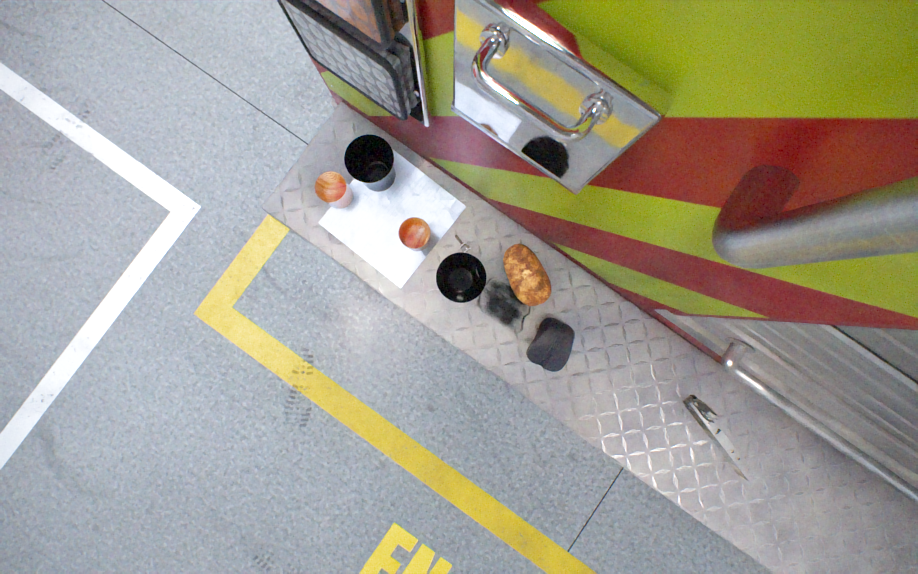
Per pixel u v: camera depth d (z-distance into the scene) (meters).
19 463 1.210
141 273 1.249
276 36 1.303
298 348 1.234
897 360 0.380
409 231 0.671
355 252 0.689
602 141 0.274
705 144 0.258
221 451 1.212
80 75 1.294
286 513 1.200
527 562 1.190
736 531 0.658
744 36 0.184
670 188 0.325
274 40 1.302
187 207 1.263
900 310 0.282
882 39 0.153
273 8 1.310
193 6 1.310
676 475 0.665
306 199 0.697
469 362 1.231
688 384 0.675
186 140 1.279
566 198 0.472
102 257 1.253
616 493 1.204
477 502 1.201
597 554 1.192
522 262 0.636
